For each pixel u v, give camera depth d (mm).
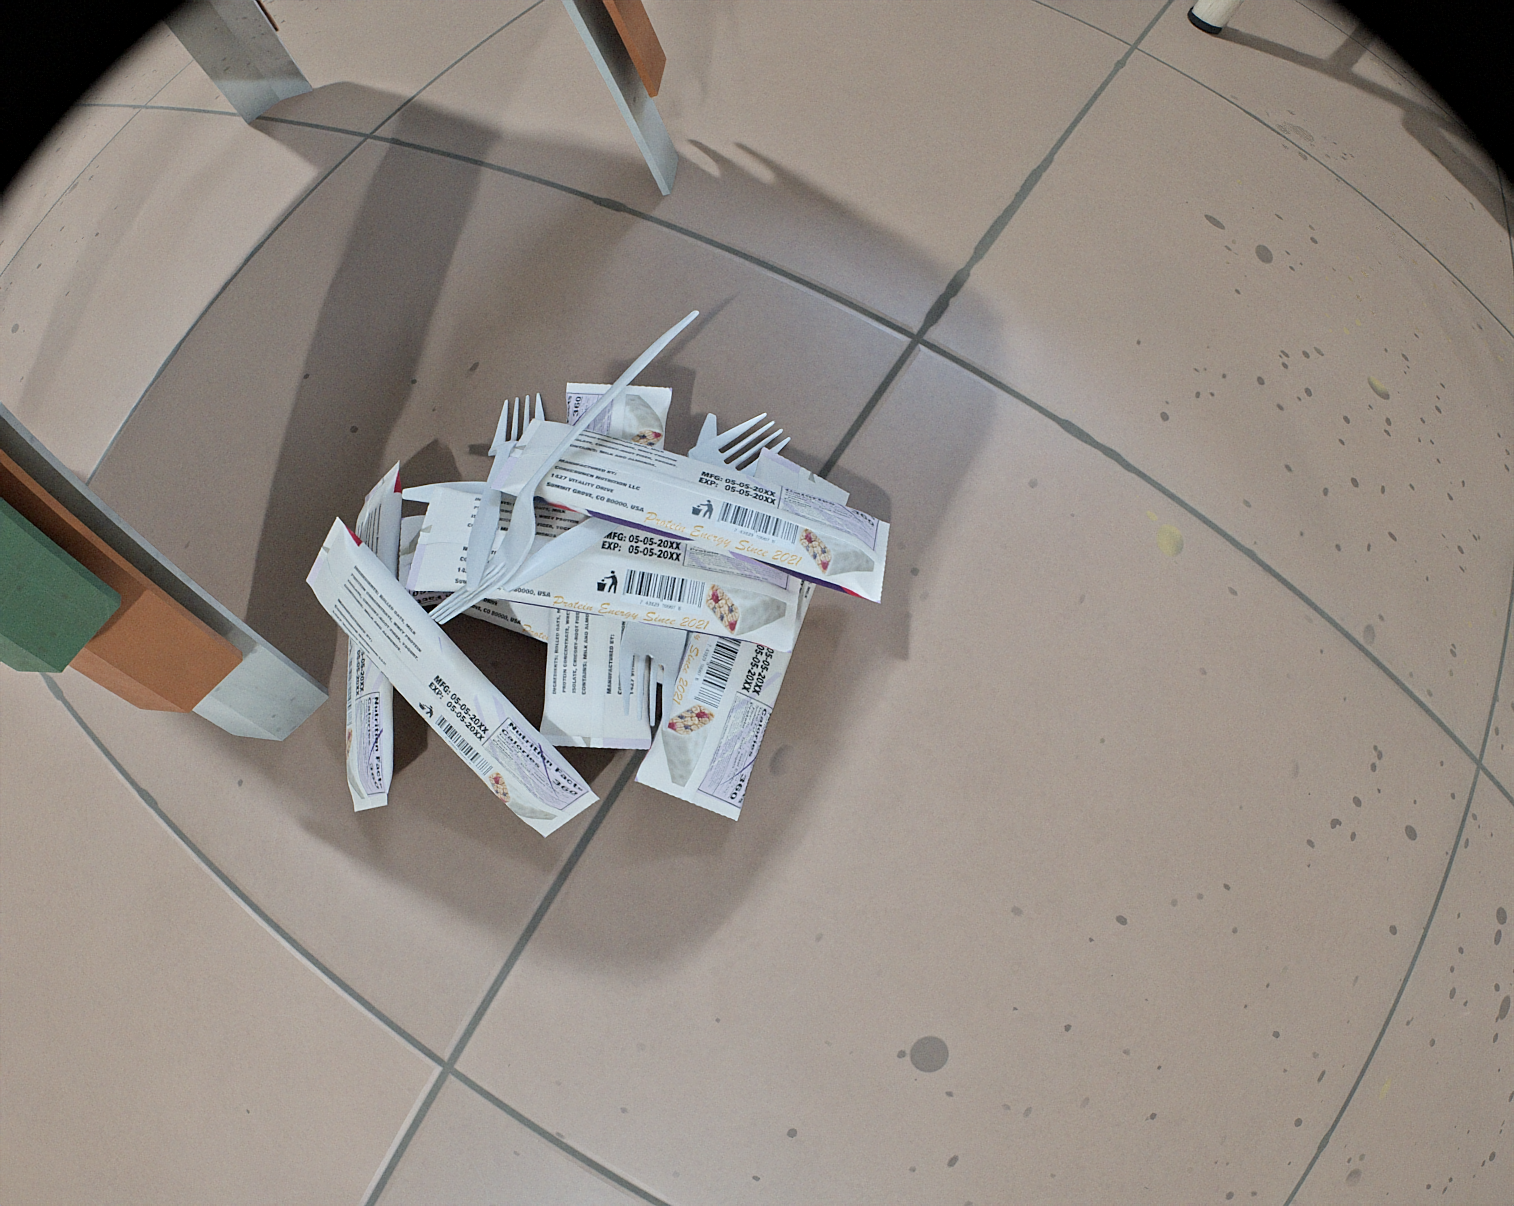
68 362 394
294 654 361
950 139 404
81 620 191
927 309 384
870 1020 338
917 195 396
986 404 376
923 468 371
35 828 348
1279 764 351
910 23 425
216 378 385
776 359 380
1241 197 404
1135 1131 328
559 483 298
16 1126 320
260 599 365
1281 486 372
